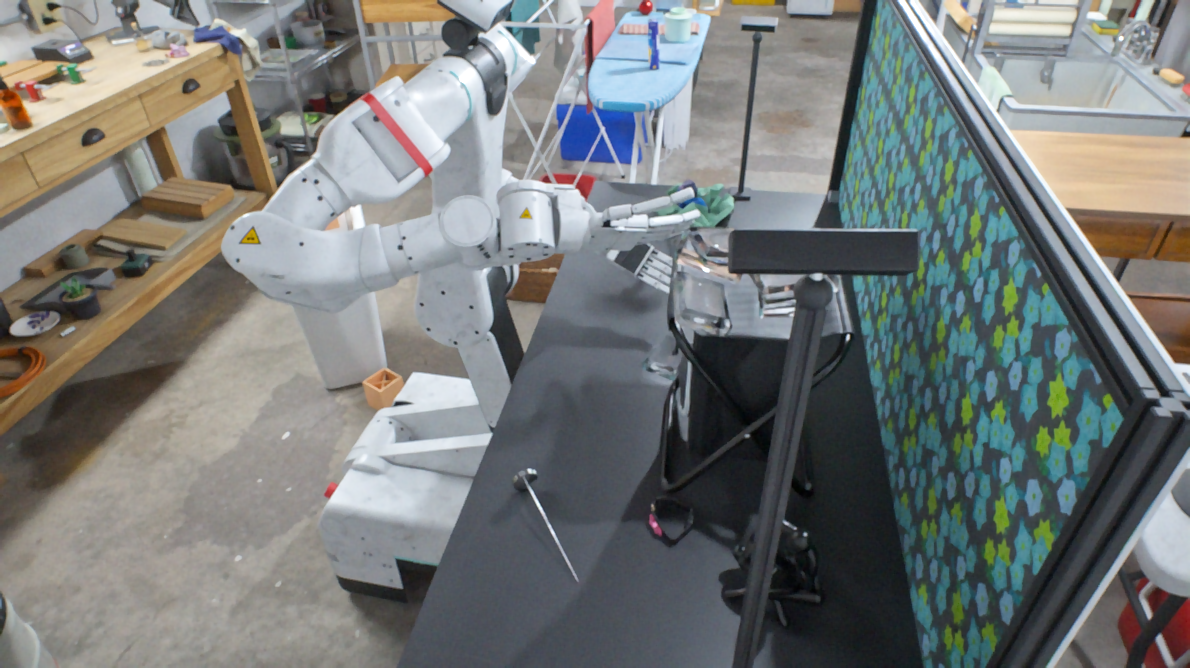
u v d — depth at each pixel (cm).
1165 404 50.5
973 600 85.9
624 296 174.9
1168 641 162.7
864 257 49.6
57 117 232.0
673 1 328.8
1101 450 61.6
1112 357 55.7
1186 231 169.6
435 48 502.9
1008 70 280.7
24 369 243.9
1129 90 260.0
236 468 234.0
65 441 245.2
